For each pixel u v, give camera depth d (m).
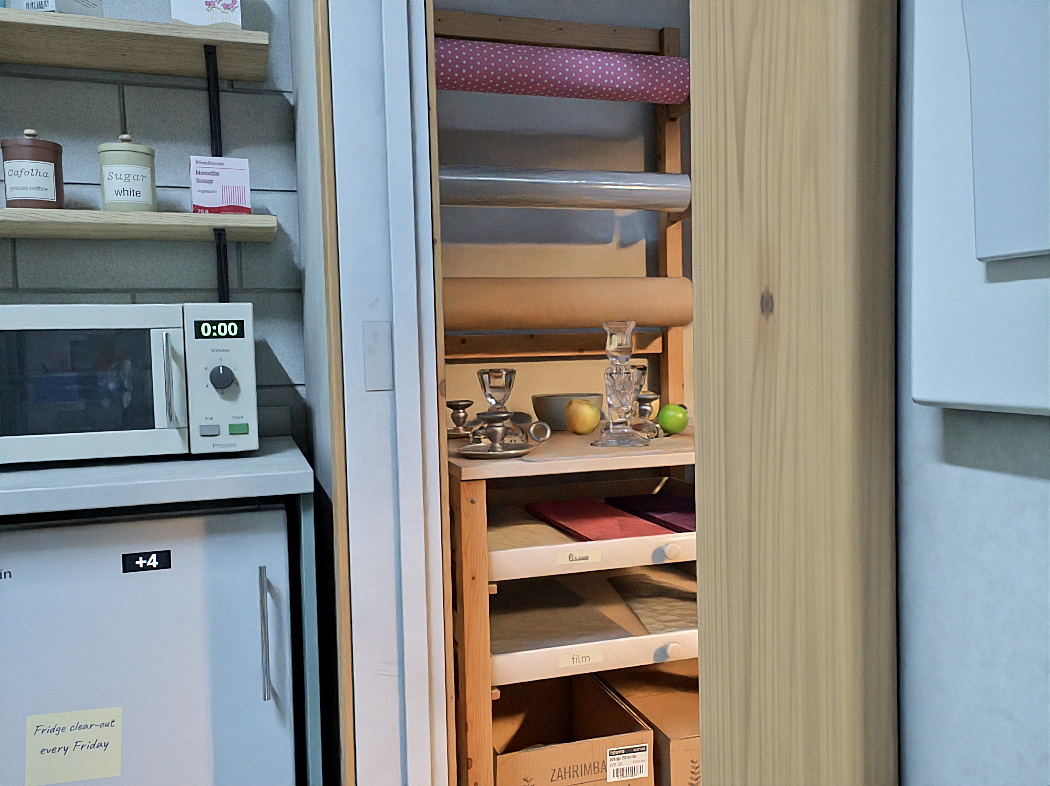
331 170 1.169
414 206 1.199
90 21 1.541
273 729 1.397
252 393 1.493
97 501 1.247
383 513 1.205
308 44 1.472
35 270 1.748
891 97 0.182
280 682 1.396
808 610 0.197
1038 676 0.159
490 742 1.364
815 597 0.194
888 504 0.186
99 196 1.776
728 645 0.230
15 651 1.285
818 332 0.189
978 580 0.171
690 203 1.978
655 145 2.127
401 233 1.184
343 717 1.217
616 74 1.822
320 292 1.470
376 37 1.174
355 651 1.203
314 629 1.374
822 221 0.186
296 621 1.621
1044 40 0.138
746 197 0.213
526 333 2.052
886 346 0.184
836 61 0.181
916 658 0.187
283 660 1.396
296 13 1.676
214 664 1.366
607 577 1.979
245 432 1.489
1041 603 0.158
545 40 1.987
